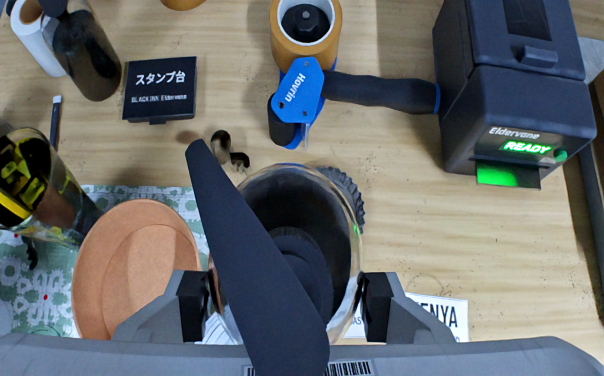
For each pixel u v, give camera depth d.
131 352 0.101
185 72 0.506
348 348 0.106
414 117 0.510
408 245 0.460
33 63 0.527
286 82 0.453
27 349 0.098
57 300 0.432
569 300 0.443
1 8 0.734
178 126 0.500
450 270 0.452
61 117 0.502
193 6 0.551
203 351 0.103
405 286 0.446
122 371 0.095
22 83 0.517
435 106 0.472
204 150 0.079
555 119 0.371
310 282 0.104
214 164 0.078
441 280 0.449
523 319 0.436
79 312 0.378
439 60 0.506
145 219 0.440
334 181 0.479
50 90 0.514
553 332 0.432
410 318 0.132
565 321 0.435
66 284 0.438
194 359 0.100
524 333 0.431
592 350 0.425
